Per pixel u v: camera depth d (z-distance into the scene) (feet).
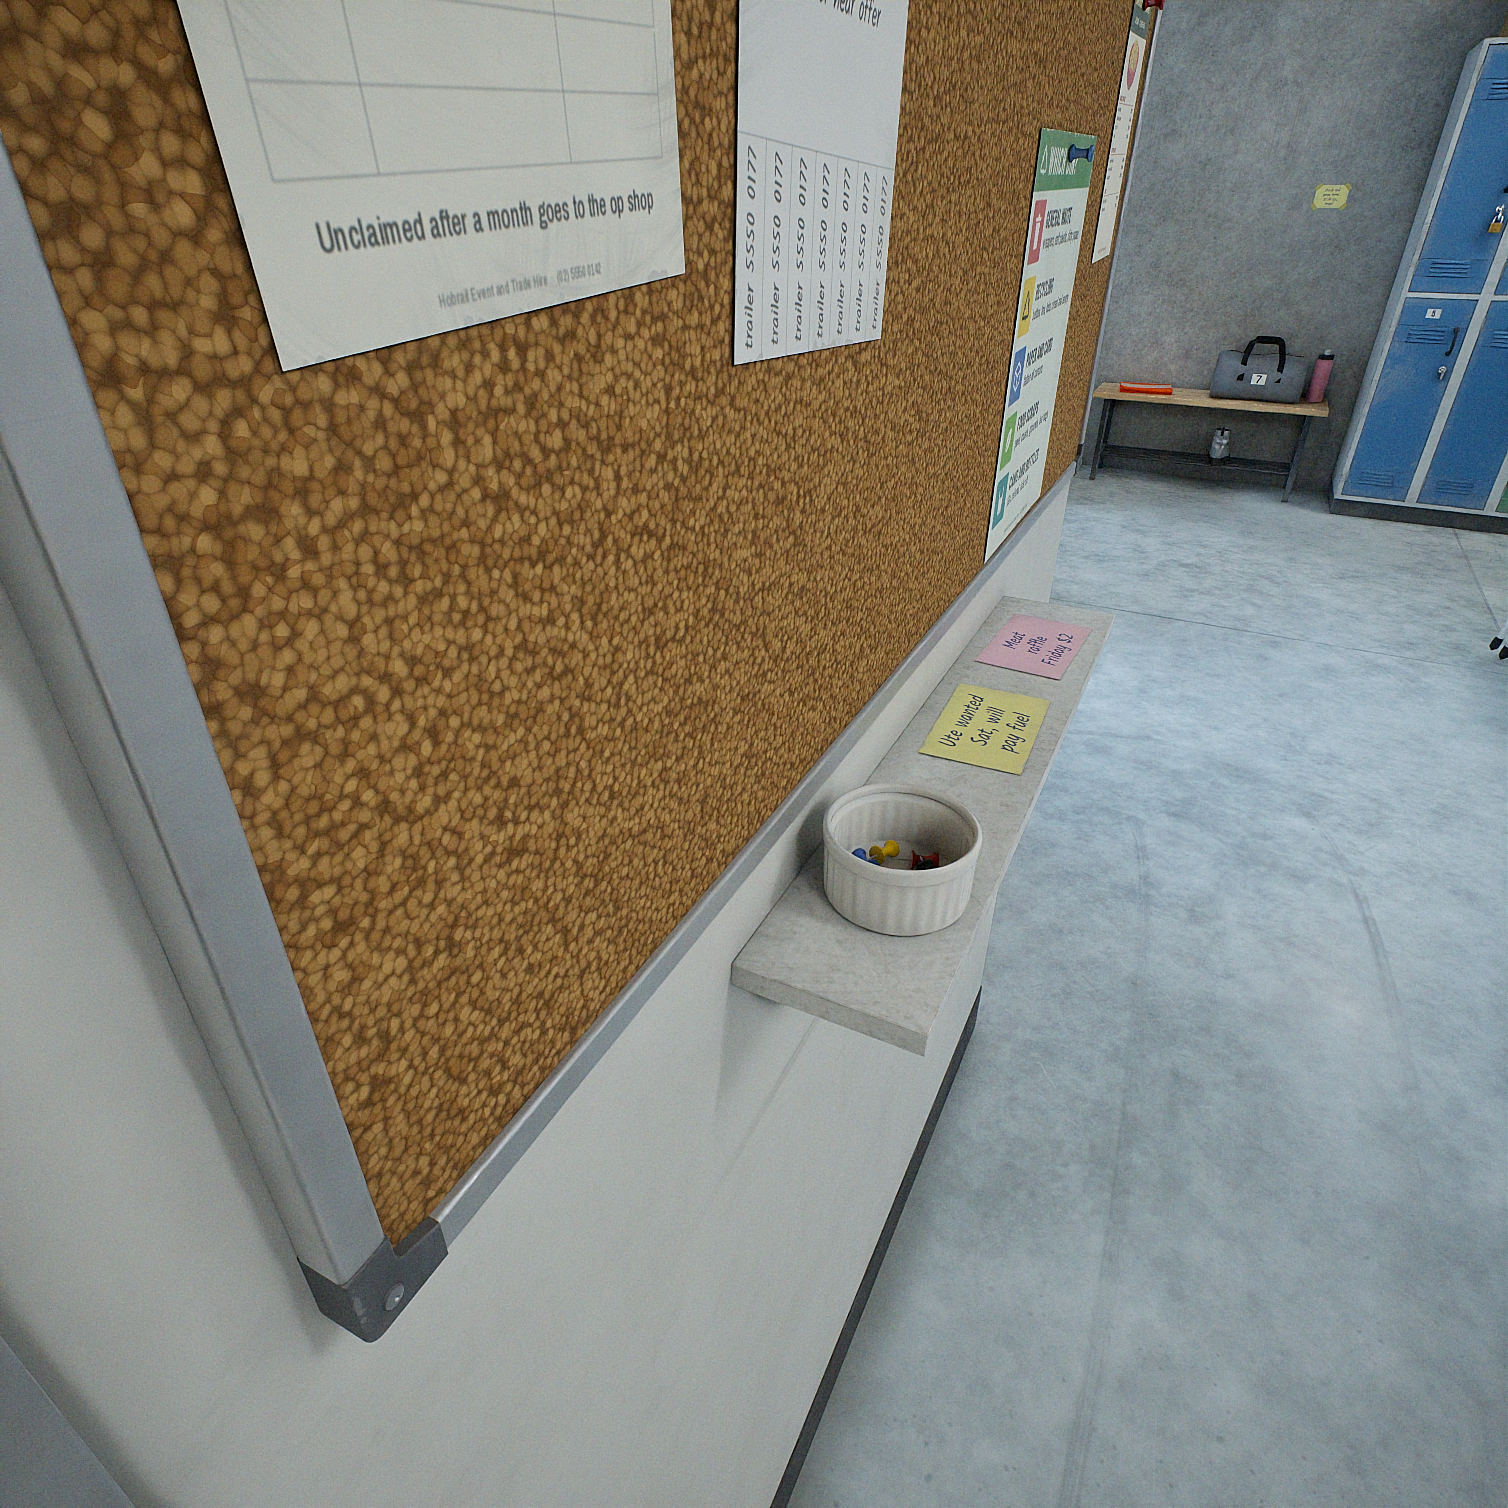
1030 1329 4.072
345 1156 0.768
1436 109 12.877
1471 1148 4.847
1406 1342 4.028
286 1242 0.814
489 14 0.641
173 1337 0.727
